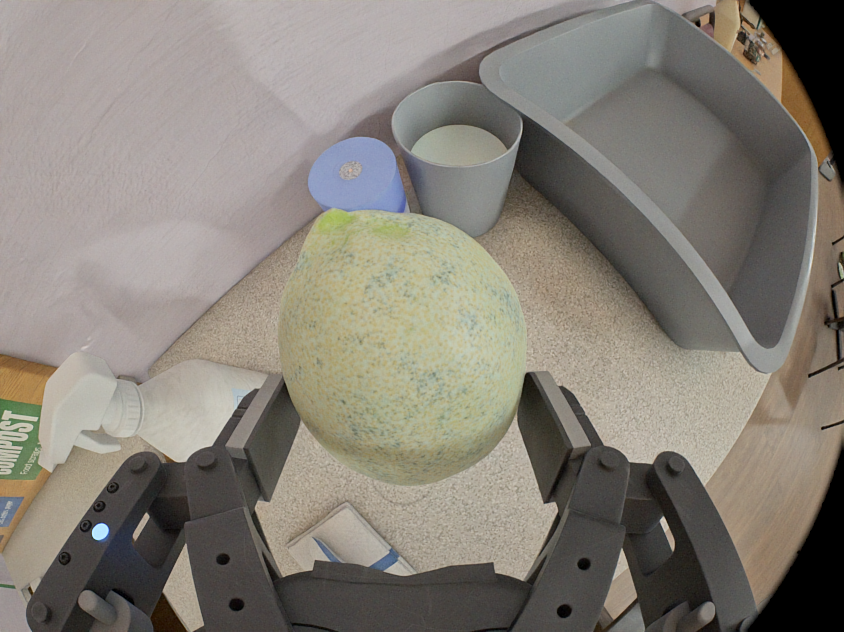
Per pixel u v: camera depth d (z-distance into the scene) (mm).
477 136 298
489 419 78
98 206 226
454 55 312
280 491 340
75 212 213
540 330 311
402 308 70
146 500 59
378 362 70
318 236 83
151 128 209
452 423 75
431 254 74
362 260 75
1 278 187
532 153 288
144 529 67
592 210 265
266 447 86
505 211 352
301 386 82
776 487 498
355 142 272
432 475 85
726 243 250
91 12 102
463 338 70
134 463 65
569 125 352
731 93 208
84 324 304
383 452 78
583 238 319
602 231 273
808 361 550
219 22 170
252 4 171
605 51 280
